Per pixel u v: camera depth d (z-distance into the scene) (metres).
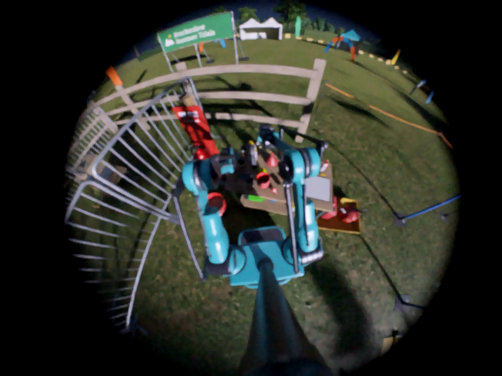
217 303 1.103
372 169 1.809
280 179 1.041
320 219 1.483
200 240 1.394
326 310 1.047
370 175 1.773
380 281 1.118
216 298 1.126
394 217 1.451
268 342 0.054
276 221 1.489
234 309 1.081
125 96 1.592
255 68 1.149
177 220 1.492
